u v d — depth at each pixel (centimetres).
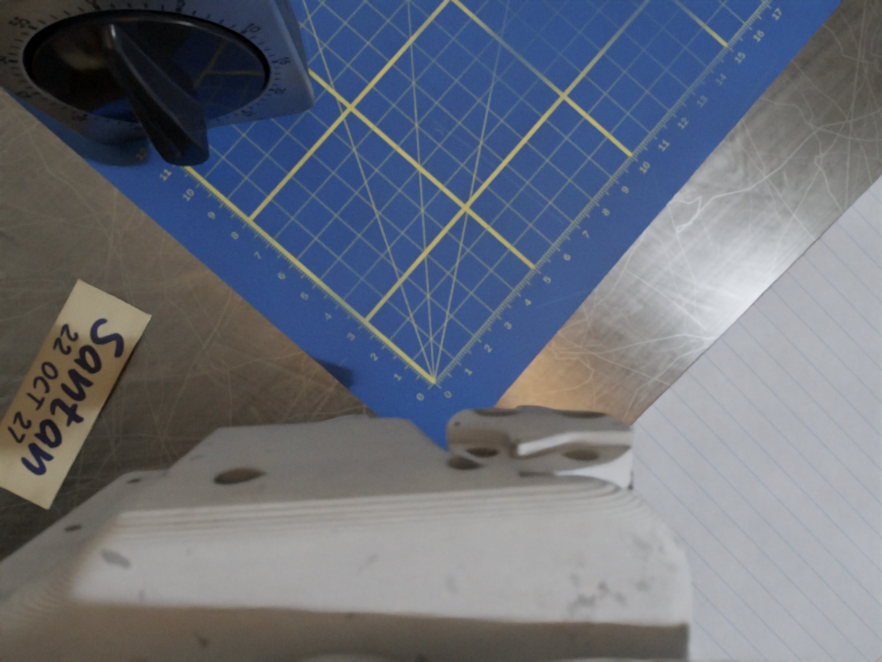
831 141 19.5
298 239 18.6
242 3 12.6
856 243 19.4
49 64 13.3
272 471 5.2
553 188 18.9
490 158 18.8
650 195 19.0
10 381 18.4
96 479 18.4
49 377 18.3
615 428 5.9
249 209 18.5
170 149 15.6
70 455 18.3
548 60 19.0
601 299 19.1
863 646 19.0
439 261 18.7
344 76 18.8
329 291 18.6
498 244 18.8
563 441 5.9
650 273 19.2
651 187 19.0
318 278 18.6
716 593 18.9
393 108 18.8
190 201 18.5
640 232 18.9
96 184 18.6
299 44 16.9
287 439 6.1
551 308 18.8
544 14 19.0
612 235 18.9
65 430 18.3
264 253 18.5
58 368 18.3
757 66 19.2
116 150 18.4
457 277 18.7
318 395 18.7
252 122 18.6
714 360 19.1
